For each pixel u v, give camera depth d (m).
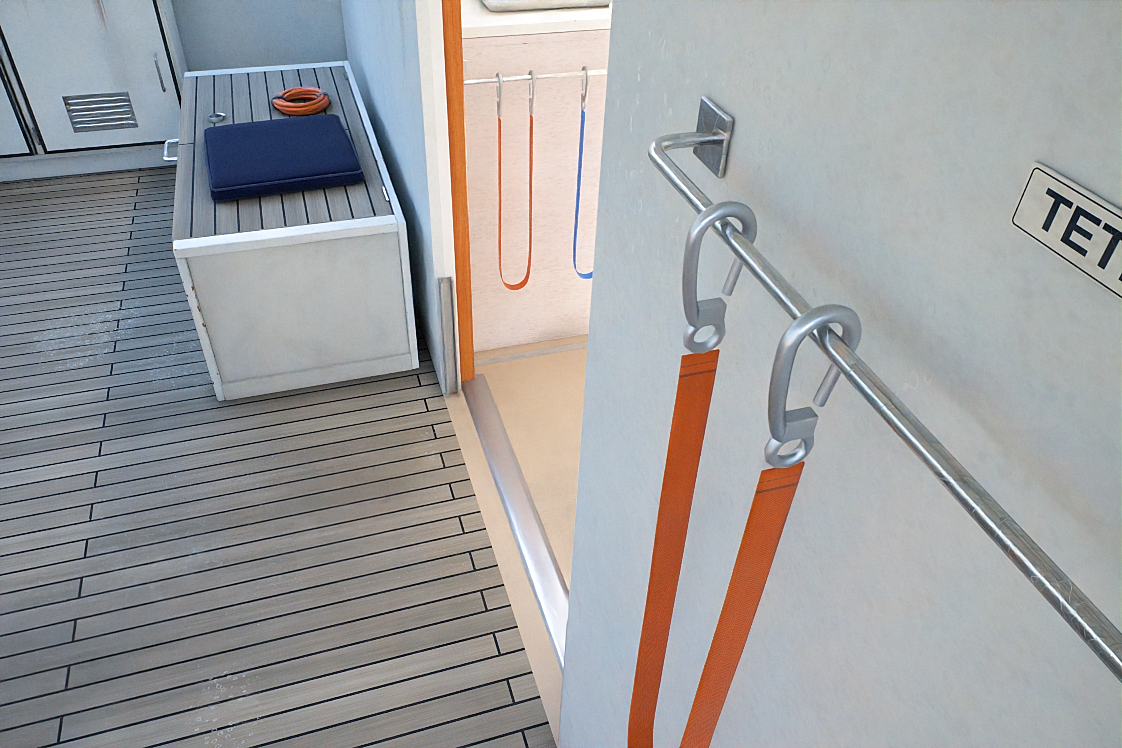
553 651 1.616
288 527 1.830
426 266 2.074
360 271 2.043
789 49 0.451
